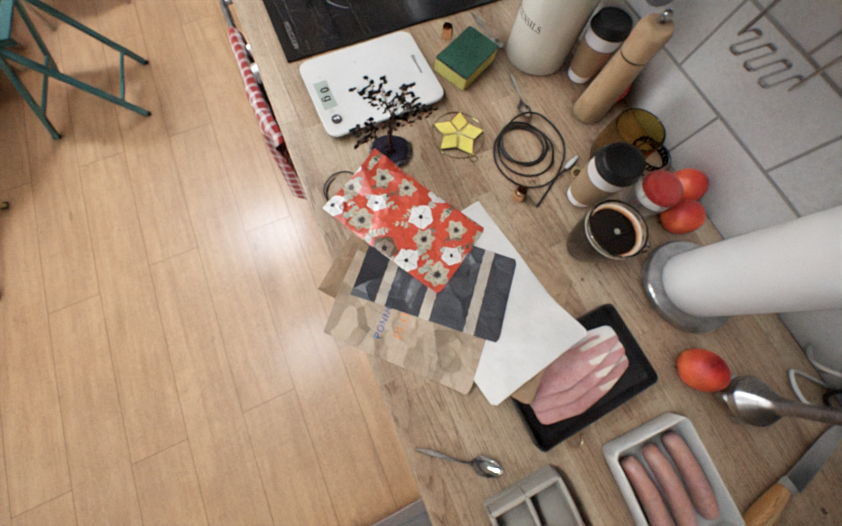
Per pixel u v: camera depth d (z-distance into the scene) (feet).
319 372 4.096
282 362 4.107
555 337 1.339
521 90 1.799
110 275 4.305
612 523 1.236
